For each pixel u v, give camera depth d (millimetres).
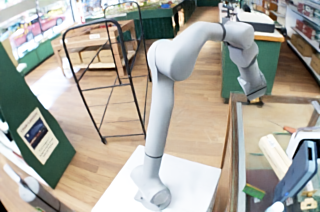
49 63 4174
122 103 2433
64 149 1548
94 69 3429
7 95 895
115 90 2716
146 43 4372
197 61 3320
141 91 2641
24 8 3532
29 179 776
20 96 1030
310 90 2358
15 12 3228
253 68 532
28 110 1117
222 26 381
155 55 329
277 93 2370
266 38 1669
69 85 2989
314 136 429
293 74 2769
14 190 1170
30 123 1134
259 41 1732
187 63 322
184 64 319
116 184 568
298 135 451
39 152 1206
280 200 372
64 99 2618
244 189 457
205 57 3446
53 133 1411
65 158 1548
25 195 672
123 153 1737
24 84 1069
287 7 4400
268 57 1808
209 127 1972
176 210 487
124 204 504
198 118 2103
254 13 1748
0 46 781
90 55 3135
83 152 1738
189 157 1668
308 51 2989
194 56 329
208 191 536
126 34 4557
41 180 1257
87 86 2893
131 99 2495
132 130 2005
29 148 1095
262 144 555
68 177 1455
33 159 1121
